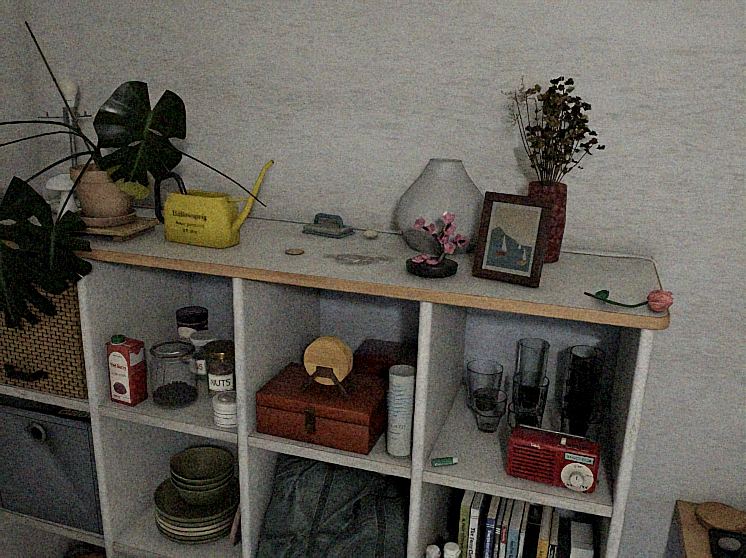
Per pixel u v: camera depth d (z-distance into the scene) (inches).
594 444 47.58
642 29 52.23
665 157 54.16
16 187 51.27
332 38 59.71
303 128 62.73
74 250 53.12
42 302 54.34
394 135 60.35
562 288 46.33
